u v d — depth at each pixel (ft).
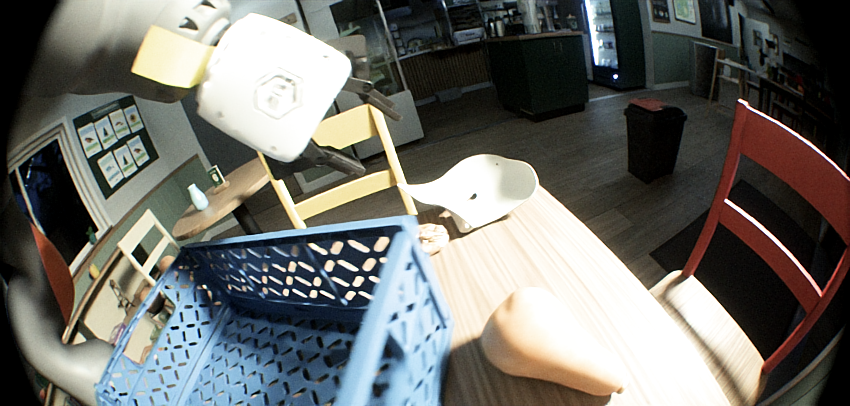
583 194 4.865
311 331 0.872
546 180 5.575
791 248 1.610
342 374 0.711
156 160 6.061
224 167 7.431
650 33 7.558
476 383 0.630
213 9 0.348
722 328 0.991
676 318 1.259
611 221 4.087
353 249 0.657
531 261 0.911
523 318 0.526
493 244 1.031
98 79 0.205
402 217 0.570
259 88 0.523
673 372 0.432
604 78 10.193
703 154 4.594
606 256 0.816
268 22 0.451
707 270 2.574
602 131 6.799
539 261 0.900
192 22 0.313
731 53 8.197
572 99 7.938
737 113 0.738
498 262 0.953
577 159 5.924
